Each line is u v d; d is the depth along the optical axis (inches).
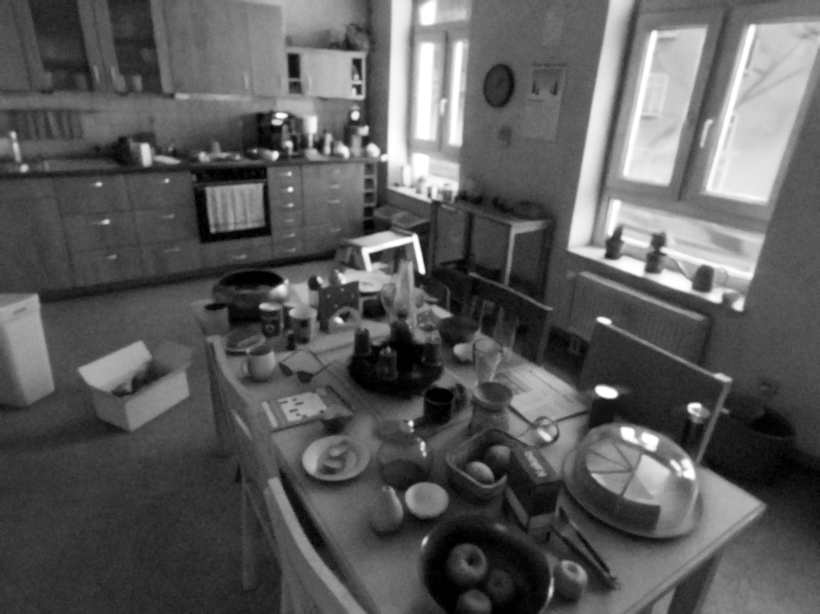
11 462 88.18
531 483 38.73
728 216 107.27
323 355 67.69
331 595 30.92
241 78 162.66
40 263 142.89
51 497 81.36
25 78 134.41
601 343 63.97
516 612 34.87
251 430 42.92
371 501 44.60
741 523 44.00
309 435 52.52
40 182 136.39
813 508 85.77
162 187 152.88
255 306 73.36
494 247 156.82
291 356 67.29
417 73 186.58
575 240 133.32
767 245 94.10
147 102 162.27
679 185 113.81
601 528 42.87
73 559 71.24
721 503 46.05
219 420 88.56
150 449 92.63
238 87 163.11
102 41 140.38
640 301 112.67
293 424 53.66
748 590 70.99
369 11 190.22
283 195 174.10
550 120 129.69
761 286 96.24
